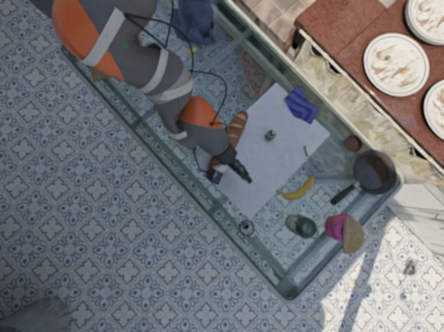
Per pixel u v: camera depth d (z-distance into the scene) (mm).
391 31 965
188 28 1112
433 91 913
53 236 1672
